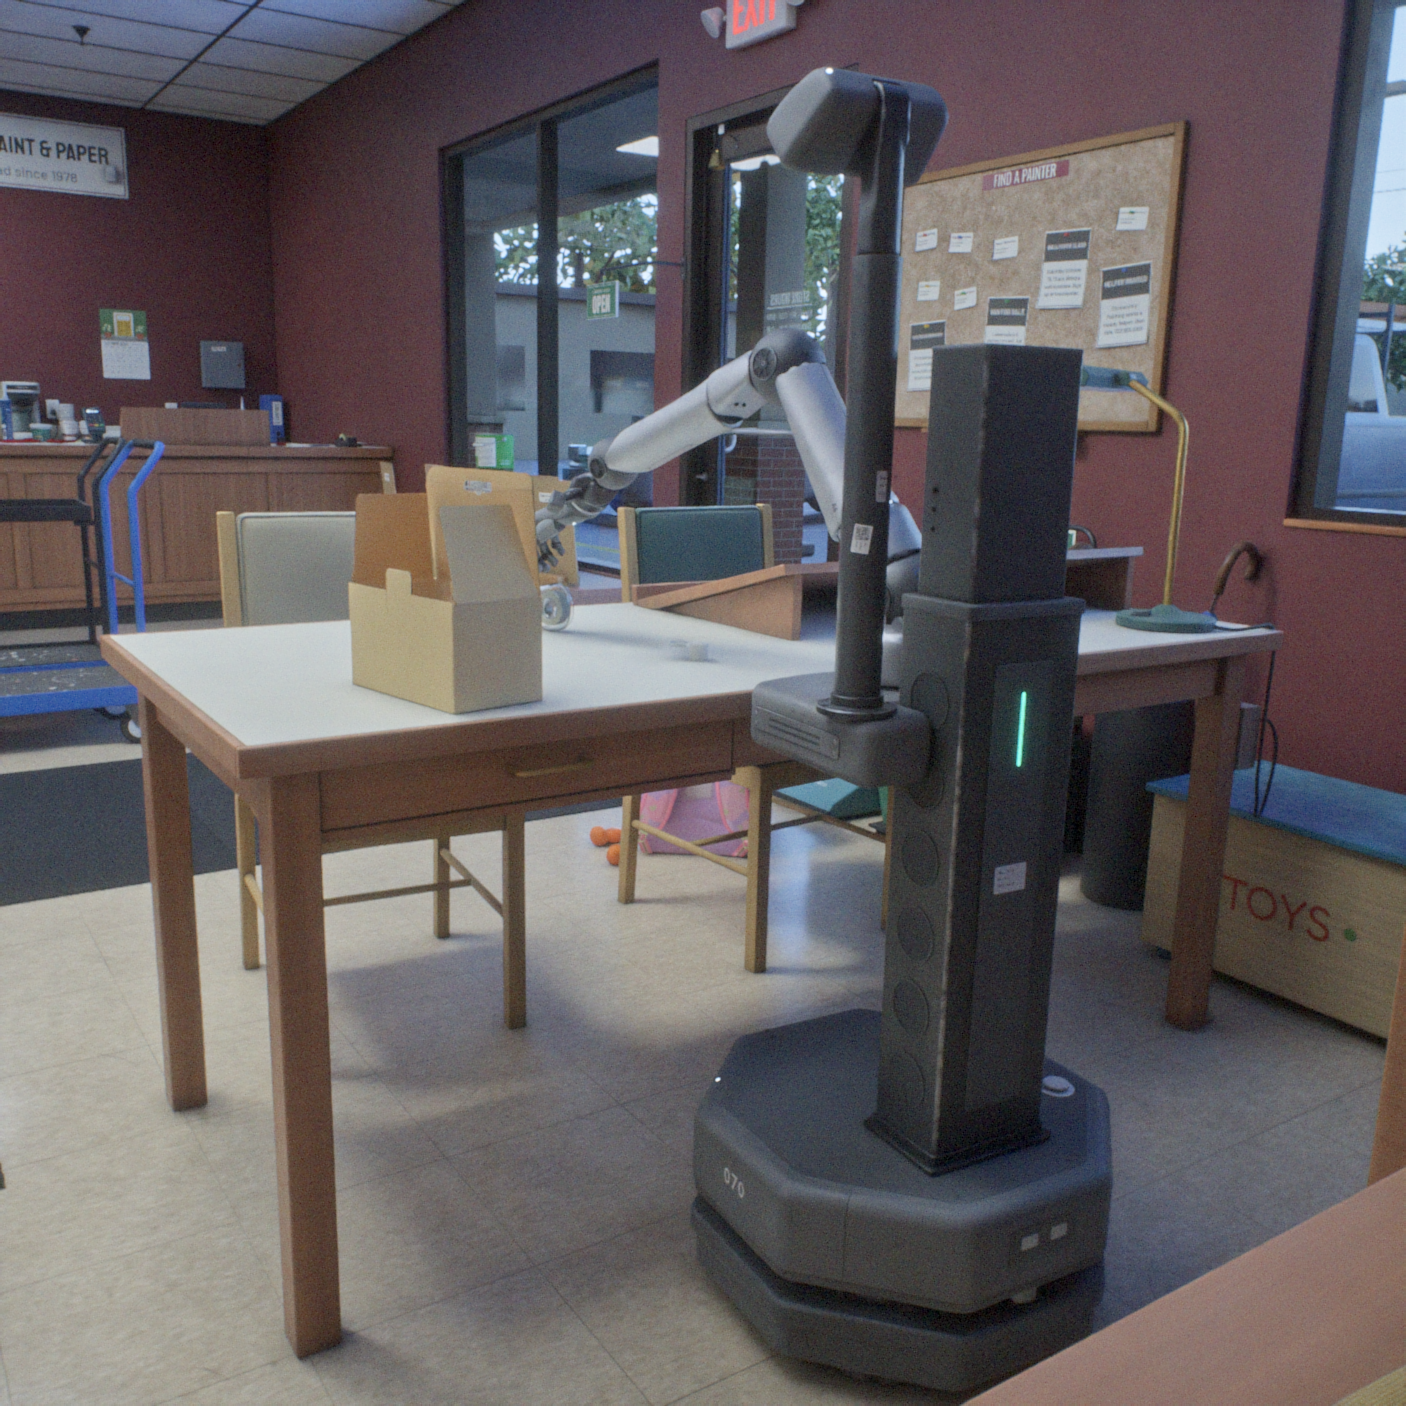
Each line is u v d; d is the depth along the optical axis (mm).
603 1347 1581
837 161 1345
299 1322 1538
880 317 1339
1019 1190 1482
